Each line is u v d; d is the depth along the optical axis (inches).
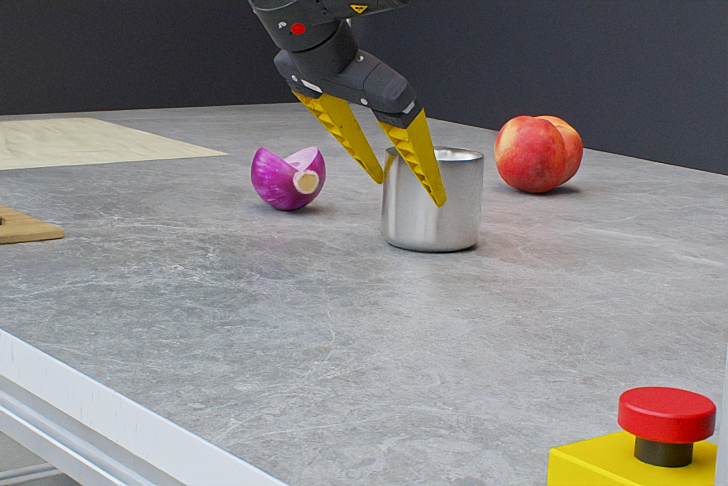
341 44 44.12
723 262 50.26
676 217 58.05
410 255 49.14
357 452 30.51
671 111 71.25
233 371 35.61
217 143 71.83
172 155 67.36
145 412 32.73
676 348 39.39
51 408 37.32
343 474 29.25
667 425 23.80
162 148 69.27
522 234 53.41
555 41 76.82
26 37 78.13
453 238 49.38
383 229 50.34
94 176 61.24
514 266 48.21
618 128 73.99
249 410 32.82
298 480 28.83
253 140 73.35
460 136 78.15
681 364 37.92
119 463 35.64
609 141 74.54
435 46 84.19
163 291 42.92
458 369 36.61
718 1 68.48
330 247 49.80
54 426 38.24
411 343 38.71
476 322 41.09
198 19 84.32
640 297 44.81
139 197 57.11
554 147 60.41
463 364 37.05
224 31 85.52
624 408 24.29
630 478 23.69
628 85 73.22
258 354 37.10
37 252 47.11
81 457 36.37
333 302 42.56
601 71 74.52
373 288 44.42
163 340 37.95
